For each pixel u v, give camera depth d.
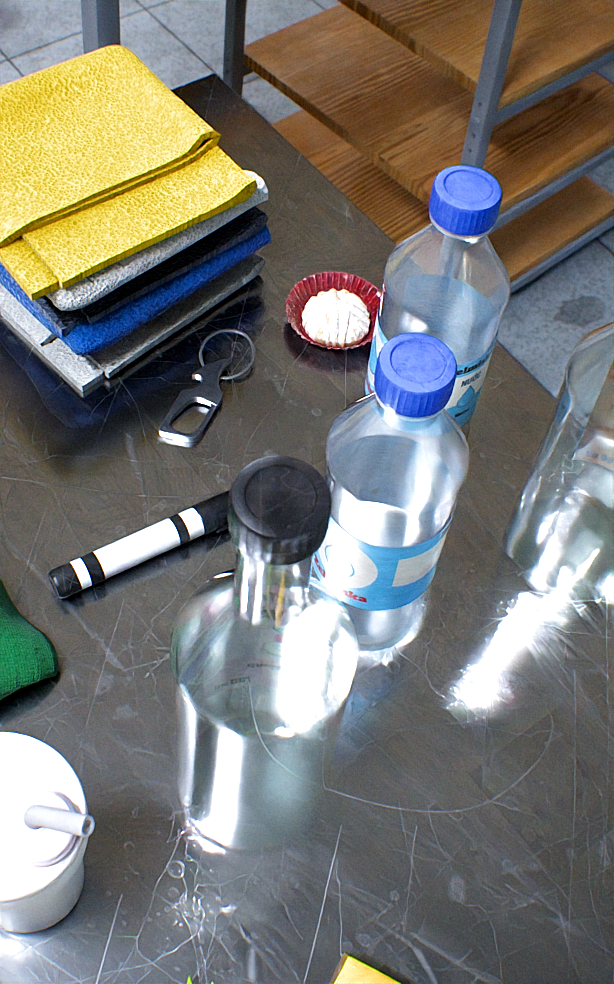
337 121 1.759
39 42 2.241
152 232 0.697
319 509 0.396
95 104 0.754
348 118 1.765
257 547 0.395
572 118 1.810
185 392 0.741
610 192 2.099
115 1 0.943
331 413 0.748
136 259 0.701
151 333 0.766
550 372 1.839
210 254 0.752
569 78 1.561
